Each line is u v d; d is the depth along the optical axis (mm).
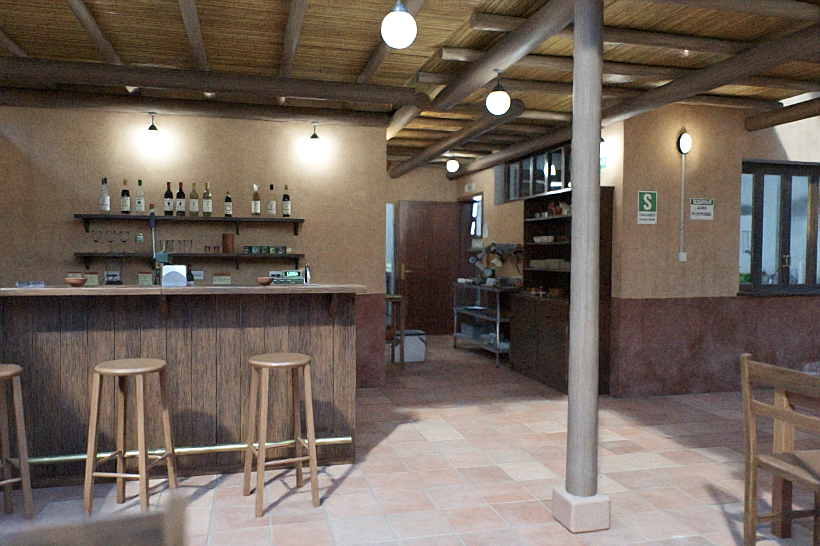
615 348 5723
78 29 4026
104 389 3473
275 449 3718
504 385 6173
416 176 9930
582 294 2927
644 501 3300
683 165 5738
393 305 7372
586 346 2927
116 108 5252
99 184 5363
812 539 2870
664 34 3958
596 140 2908
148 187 5462
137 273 5462
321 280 5865
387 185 9817
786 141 6044
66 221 5309
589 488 2943
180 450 3437
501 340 7945
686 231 5795
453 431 4566
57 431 3421
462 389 5978
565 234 6602
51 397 3408
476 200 9647
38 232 5258
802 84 4981
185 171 5533
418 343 7491
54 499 3265
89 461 2924
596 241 2928
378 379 6031
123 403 3160
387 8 3640
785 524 2874
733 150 5895
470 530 2937
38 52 4495
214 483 3506
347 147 5885
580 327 2934
